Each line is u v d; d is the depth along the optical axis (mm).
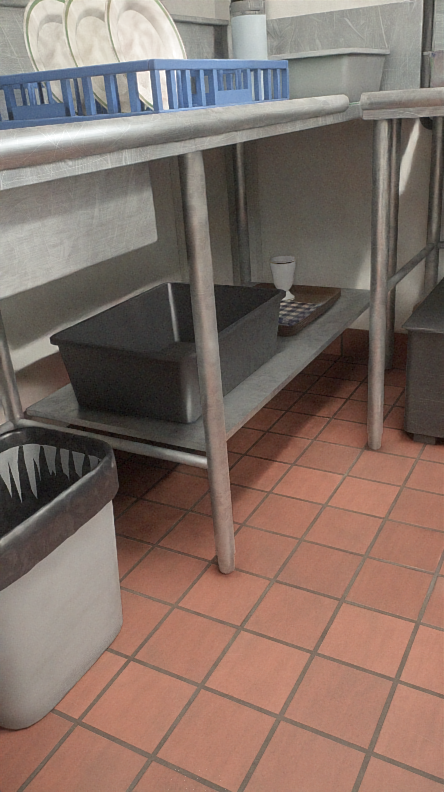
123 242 985
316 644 1219
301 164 2305
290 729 1060
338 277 2407
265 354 1702
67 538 1072
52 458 1258
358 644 1212
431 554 1427
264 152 2351
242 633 1256
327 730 1054
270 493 1687
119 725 1090
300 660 1187
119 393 1475
